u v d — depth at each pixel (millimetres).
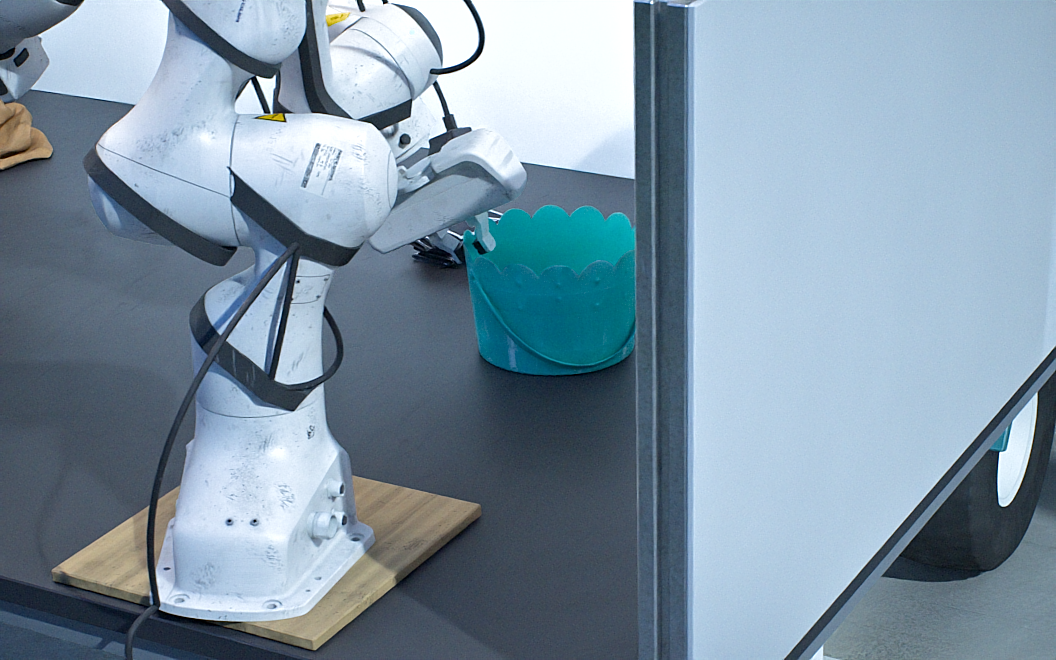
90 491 2209
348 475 2058
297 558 1980
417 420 2339
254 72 1906
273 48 1902
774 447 1791
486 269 2406
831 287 1842
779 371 1773
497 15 3018
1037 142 2279
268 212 1902
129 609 1997
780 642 1878
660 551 1710
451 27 3058
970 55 2049
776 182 1703
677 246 1599
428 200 2447
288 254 1894
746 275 1683
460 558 2067
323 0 2170
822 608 1955
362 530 2073
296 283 1939
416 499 2148
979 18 2054
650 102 1569
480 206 2427
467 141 2403
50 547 2106
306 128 1914
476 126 3095
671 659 1731
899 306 1996
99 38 3354
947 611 3641
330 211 1908
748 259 1681
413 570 2048
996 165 2173
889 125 1896
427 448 2278
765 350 1740
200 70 1890
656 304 1629
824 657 3077
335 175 1900
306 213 1907
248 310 1946
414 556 2046
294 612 1951
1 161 3092
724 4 1567
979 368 2237
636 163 1591
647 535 1700
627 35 2936
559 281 2381
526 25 3002
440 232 2483
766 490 1792
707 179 1592
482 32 2185
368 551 2057
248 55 1892
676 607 1711
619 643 1923
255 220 1906
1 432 2337
